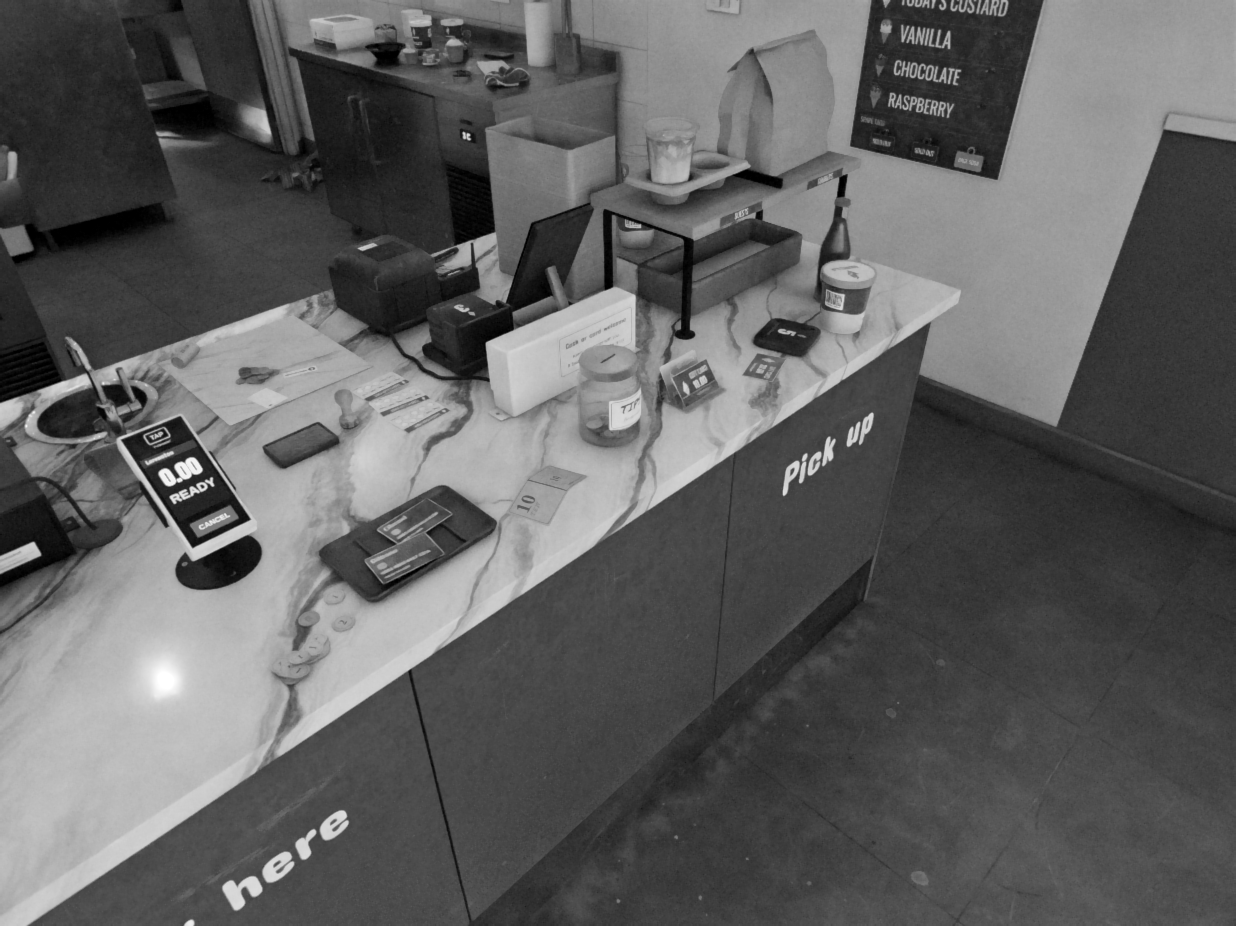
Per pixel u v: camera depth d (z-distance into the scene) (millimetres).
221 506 1007
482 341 1433
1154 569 2352
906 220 2798
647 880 1666
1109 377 2553
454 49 3490
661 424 1324
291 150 5522
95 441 1303
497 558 1082
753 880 1664
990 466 2743
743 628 1749
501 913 1515
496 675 1184
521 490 1173
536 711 1301
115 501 1184
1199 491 2501
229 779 848
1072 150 2357
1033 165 2446
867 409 1732
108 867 786
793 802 1797
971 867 1680
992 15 2344
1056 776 1840
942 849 1711
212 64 5694
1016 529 2494
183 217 4649
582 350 1390
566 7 3218
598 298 1418
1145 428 2544
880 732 1935
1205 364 2353
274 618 1002
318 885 1096
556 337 1333
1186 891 1638
